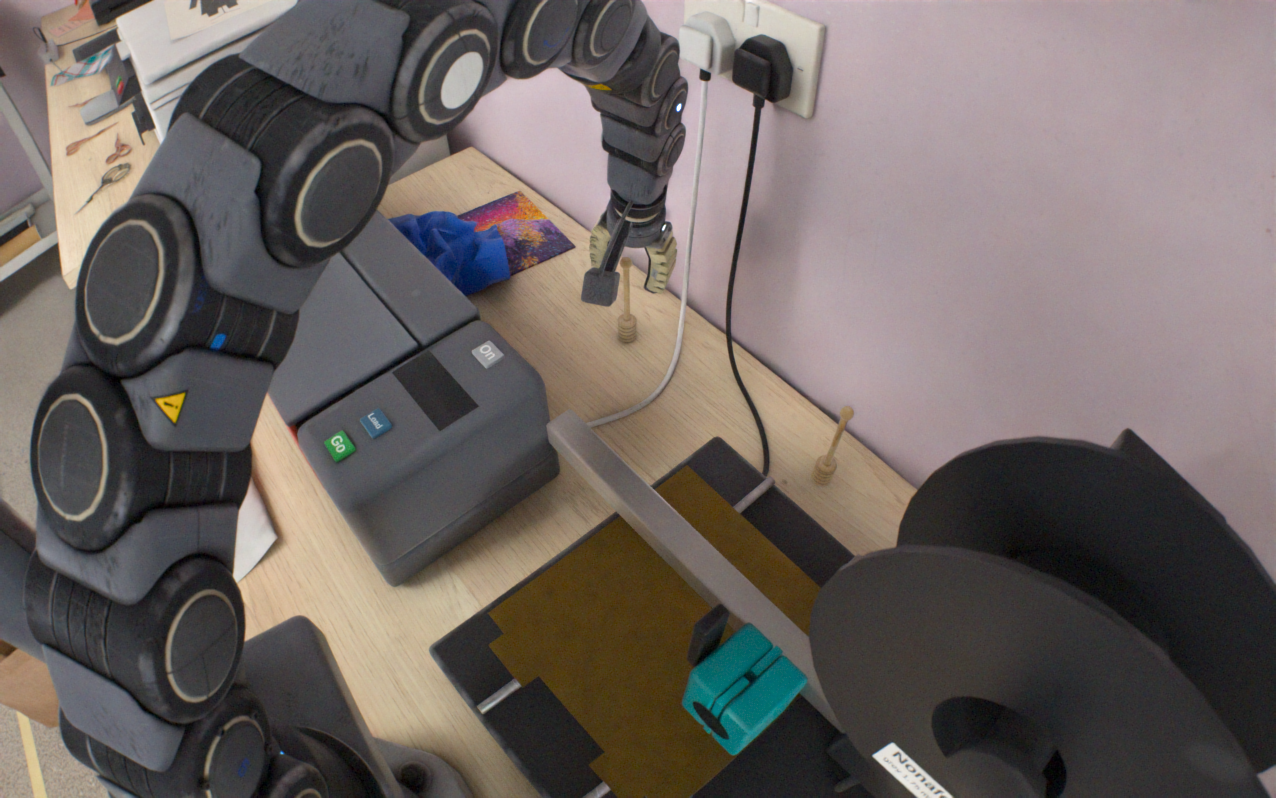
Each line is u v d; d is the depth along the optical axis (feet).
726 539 1.732
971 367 1.813
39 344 5.512
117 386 0.575
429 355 1.884
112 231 0.578
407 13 0.646
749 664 1.082
